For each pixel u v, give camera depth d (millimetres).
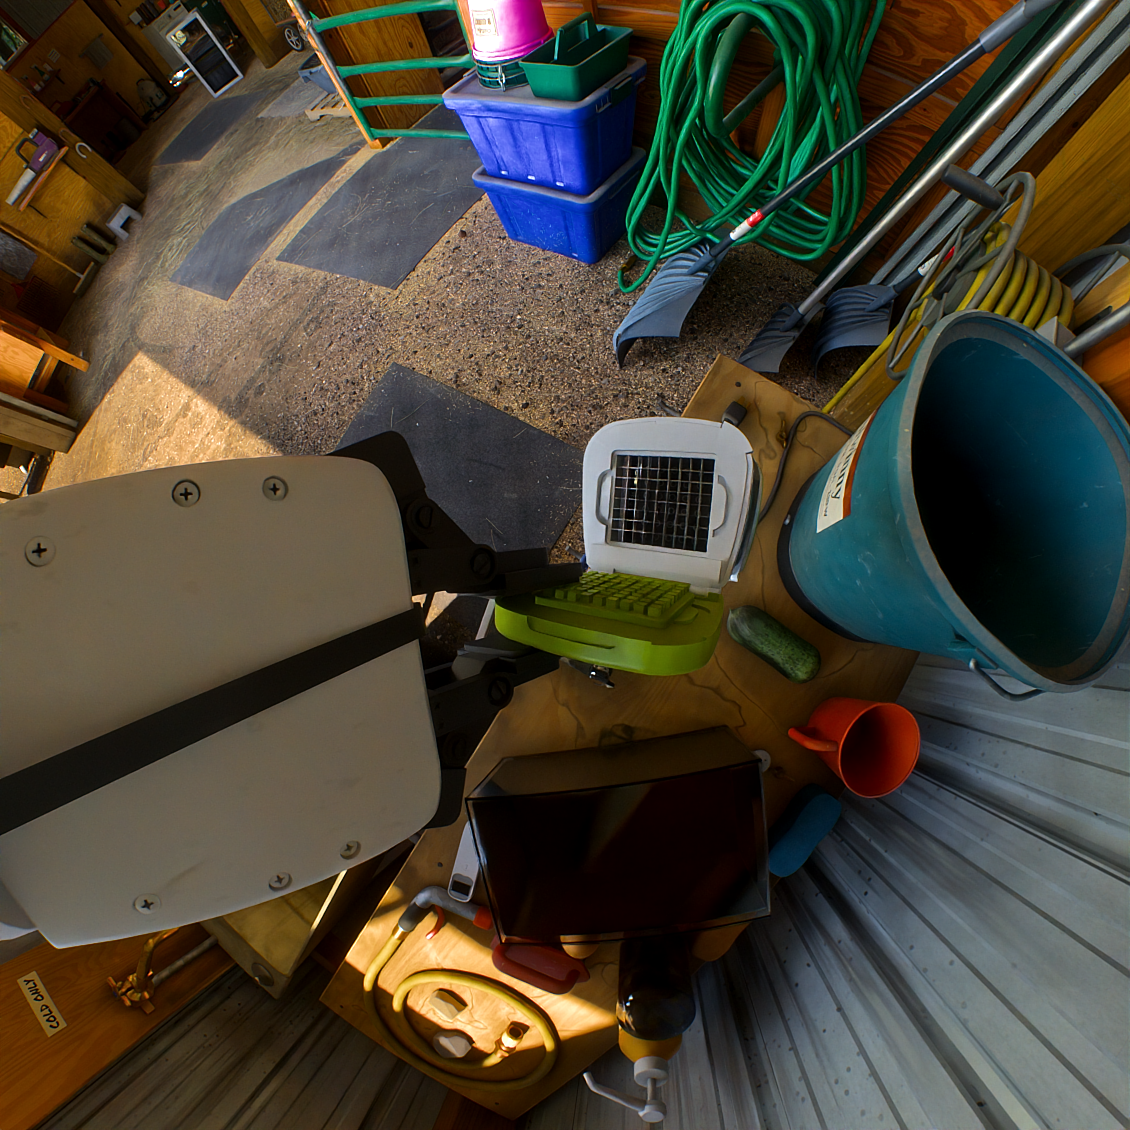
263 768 67
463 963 557
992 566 366
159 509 56
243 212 2025
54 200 1784
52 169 1555
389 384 1629
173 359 1941
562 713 572
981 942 224
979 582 380
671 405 1461
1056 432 250
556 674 578
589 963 532
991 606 346
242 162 2171
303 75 1655
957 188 290
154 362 1985
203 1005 520
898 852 397
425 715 101
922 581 228
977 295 315
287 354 1751
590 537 207
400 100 1377
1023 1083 118
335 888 598
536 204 1297
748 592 551
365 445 103
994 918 227
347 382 1665
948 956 243
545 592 154
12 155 1316
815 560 416
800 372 1403
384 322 1674
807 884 515
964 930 249
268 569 71
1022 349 224
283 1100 436
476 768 582
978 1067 155
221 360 1841
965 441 352
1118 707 212
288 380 1729
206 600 61
